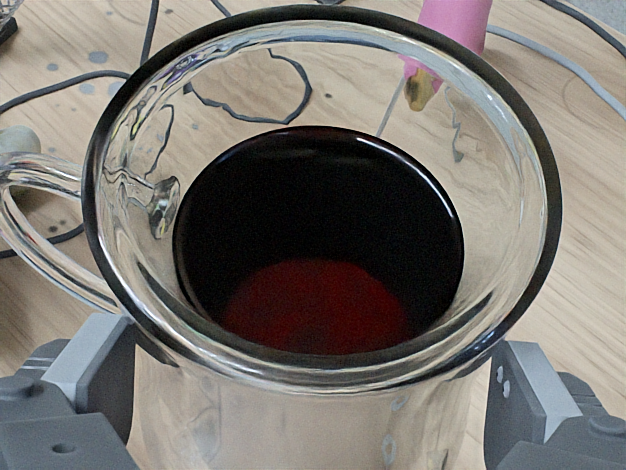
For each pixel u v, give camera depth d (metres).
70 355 0.156
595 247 0.629
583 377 0.569
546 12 0.772
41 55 0.722
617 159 0.677
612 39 0.746
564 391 0.154
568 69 0.731
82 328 0.169
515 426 0.157
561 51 0.744
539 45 0.738
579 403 0.162
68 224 0.626
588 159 0.676
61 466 0.106
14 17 0.730
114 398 0.166
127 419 0.180
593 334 0.588
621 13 0.755
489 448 0.178
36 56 0.721
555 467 0.113
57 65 0.716
